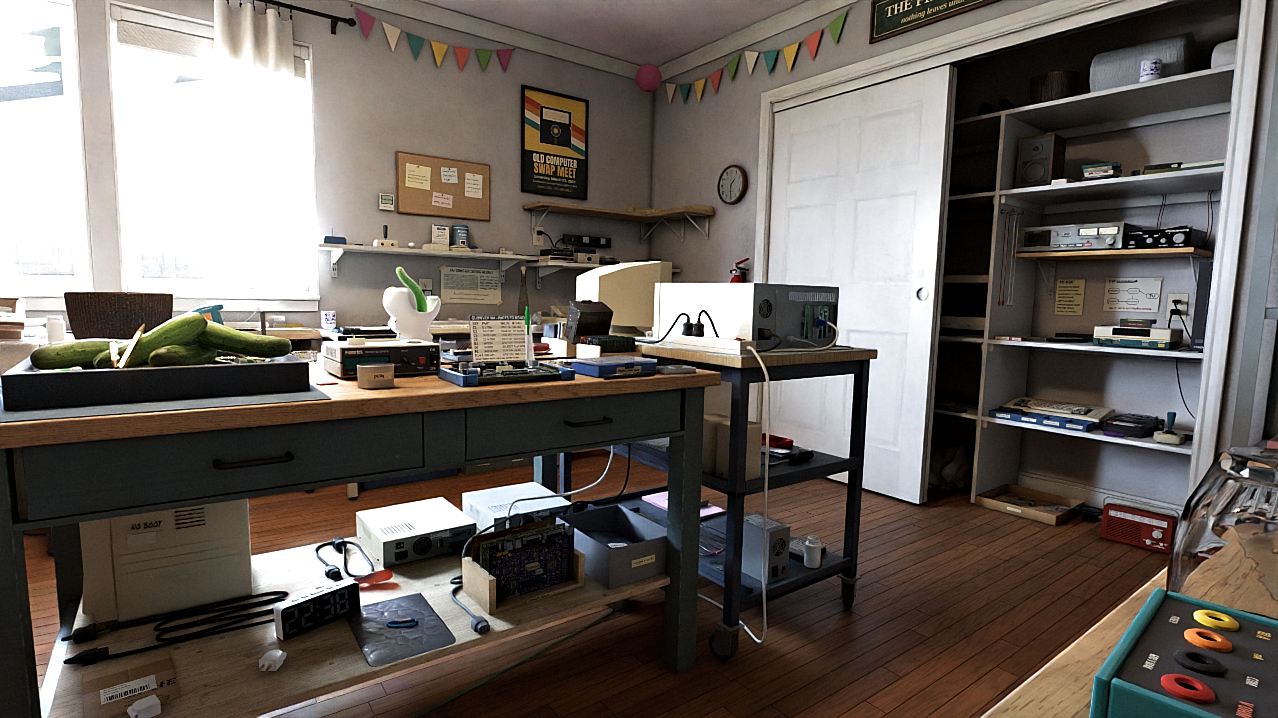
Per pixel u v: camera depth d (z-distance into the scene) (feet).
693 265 13.283
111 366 3.295
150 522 4.245
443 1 10.745
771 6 10.658
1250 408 5.299
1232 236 6.466
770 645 5.652
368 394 3.530
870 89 9.876
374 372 3.706
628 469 6.237
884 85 9.681
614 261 12.693
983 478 9.929
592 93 13.136
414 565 5.298
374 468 3.569
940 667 5.358
